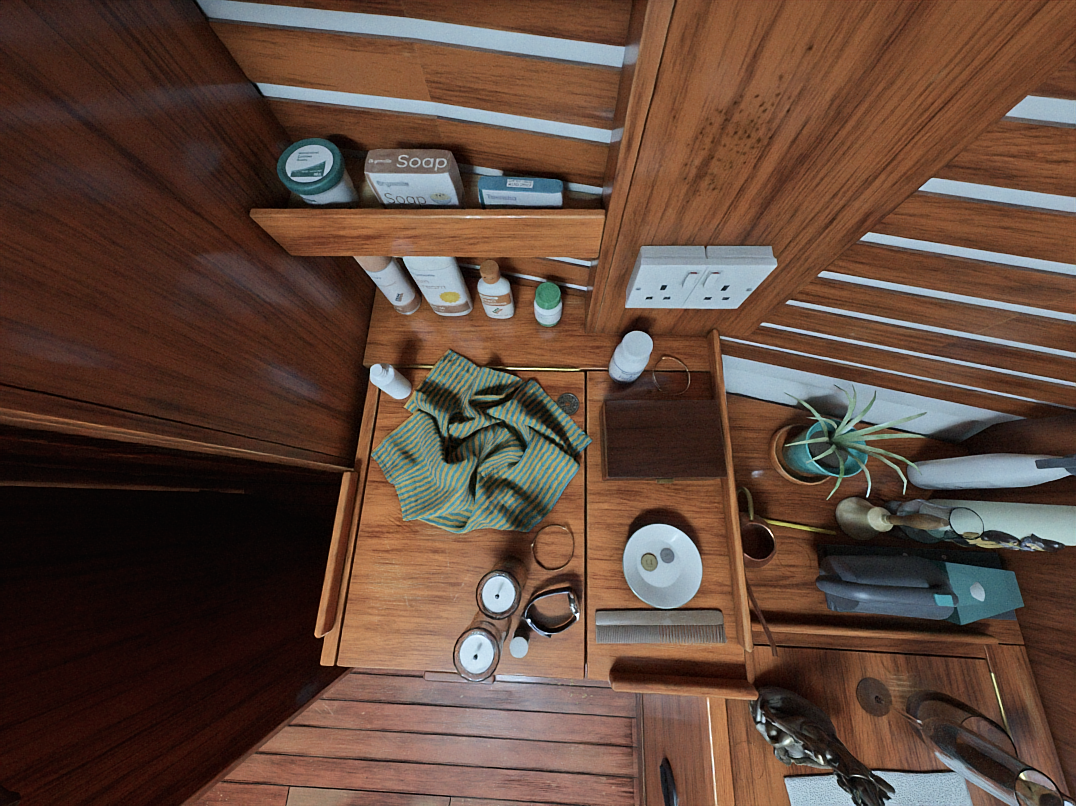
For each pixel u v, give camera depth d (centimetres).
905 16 20.9
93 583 58.6
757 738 61.7
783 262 41.4
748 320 54.2
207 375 33.7
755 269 38.5
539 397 56.9
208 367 33.8
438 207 39.4
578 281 58.1
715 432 48.3
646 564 49.3
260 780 108.3
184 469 77.2
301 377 46.0
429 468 51.7
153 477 102.3
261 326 39.7
